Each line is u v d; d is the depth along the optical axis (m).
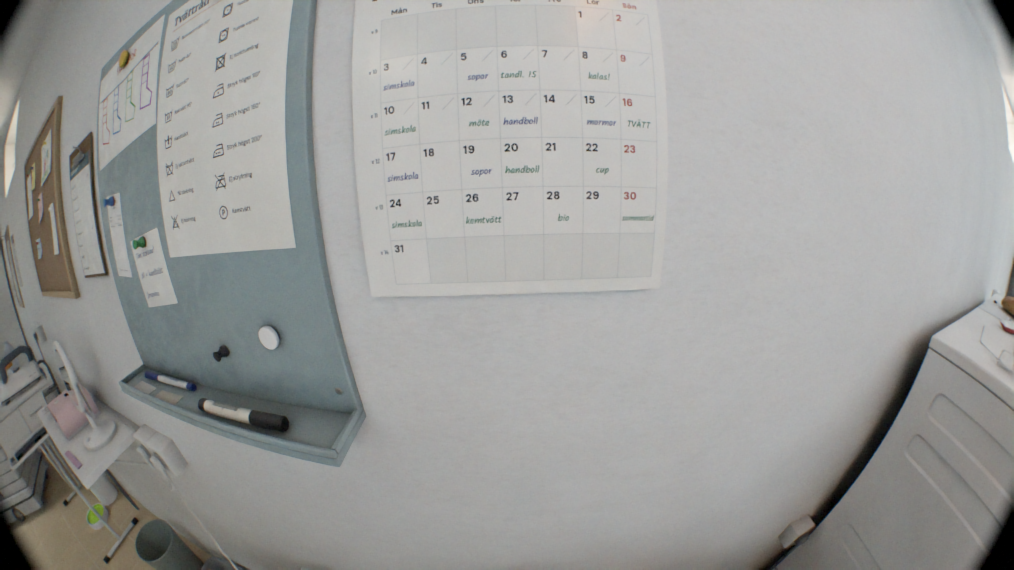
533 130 0.215
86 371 0.360
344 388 0.277
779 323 0.266
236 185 0.217
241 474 0.372
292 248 0.235
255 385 0.284
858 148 0.202
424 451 0.317
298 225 0.229
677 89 0.205
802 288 0.254
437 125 0.214
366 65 0.198
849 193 0.219
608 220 0.234
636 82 0.201
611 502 0.349
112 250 0.236
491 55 0.198
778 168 0.219
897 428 0.276
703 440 0.315
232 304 0.253
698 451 0.321
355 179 0.231
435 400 0.293
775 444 0.329
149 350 0.284
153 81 0.174
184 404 0.250
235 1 0.159
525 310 0.262
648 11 0.181
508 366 0.279
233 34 0.172
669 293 0.257
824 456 0.360
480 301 0.261
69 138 0.179
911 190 0.206
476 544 0.388
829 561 0.307
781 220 0.234
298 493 0.369
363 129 0.214
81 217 0.221
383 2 0.181
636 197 0.228
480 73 0.202
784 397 0.300
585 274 0.247
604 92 0.204
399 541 0.396
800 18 0.166
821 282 0.252
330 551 0.440
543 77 0.202
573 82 0.203
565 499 0.344
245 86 0.190
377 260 0.245
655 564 0.439
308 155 0.214
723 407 0.299
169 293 0.252
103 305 0.281
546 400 0.291
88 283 0.269
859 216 0.226
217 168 0.211
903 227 0.224
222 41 0.172
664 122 0.209
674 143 0.219
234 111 0.196
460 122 0.213
